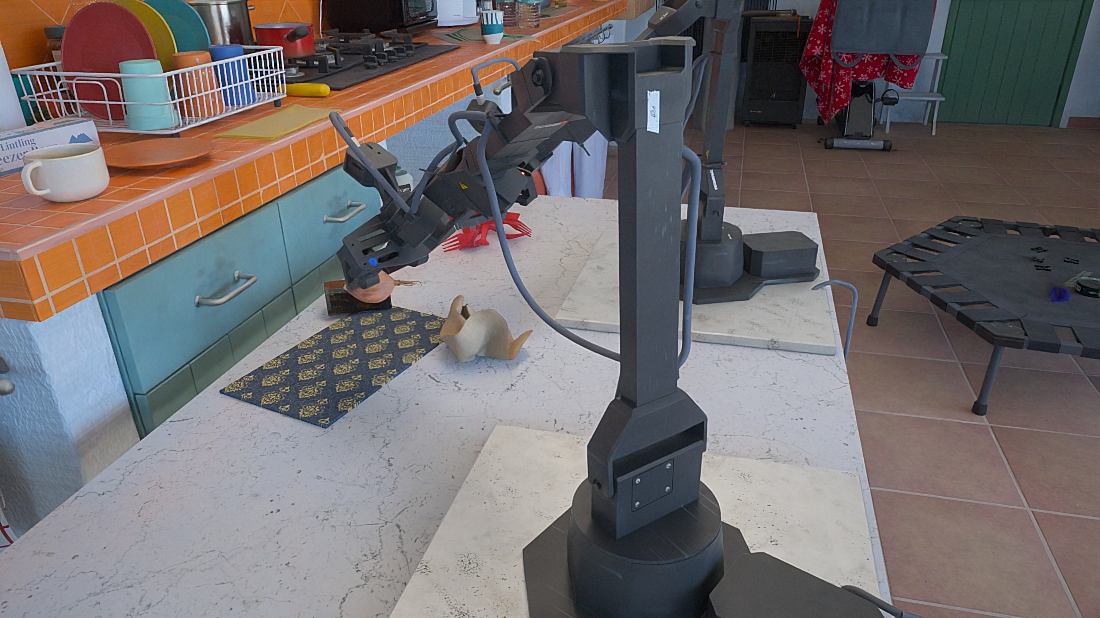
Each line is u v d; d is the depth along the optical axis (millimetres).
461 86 2078
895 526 1751
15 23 1579
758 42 5247
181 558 717
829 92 4831
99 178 986
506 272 1333
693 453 611
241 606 664
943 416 2152
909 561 1652
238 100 1461
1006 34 5240
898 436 2068
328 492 802
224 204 1157
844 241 3411
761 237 1277
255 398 963
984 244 2654
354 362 1043
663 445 608
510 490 776
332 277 1482
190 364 1107
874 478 1908
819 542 703
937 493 1853
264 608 662
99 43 1335
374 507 779
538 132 623
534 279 1304
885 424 2120
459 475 825
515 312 1188
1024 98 5379
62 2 1682
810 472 796
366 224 844
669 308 554
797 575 596
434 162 752
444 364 1043
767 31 5189
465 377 1011
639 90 478
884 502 1827
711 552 599
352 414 935
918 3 4402
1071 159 4623
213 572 701
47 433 944
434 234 818
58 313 903
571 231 1519
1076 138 5103
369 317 1169
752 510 744
